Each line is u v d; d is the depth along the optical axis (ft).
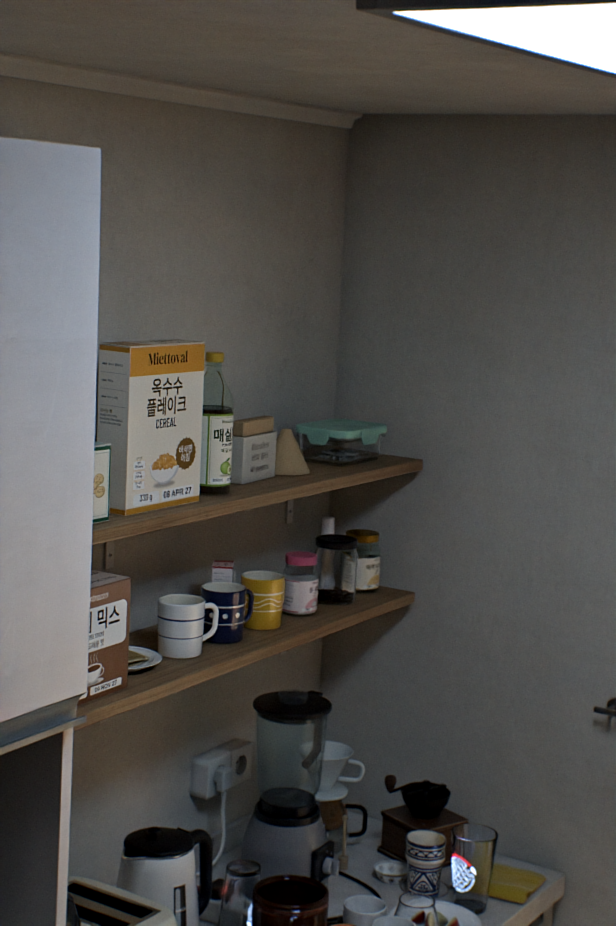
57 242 5.529
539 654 10.362
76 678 5.922
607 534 10.016
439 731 10.829
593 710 10.202
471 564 10.555
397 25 5.797
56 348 5.591
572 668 10.247
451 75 7.618
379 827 11.005
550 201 9.979
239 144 9.636
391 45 6.455
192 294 9.416
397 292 10.630
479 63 7.003
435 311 10.492
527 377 10.190
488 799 10.684
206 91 9.136
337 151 10.601
